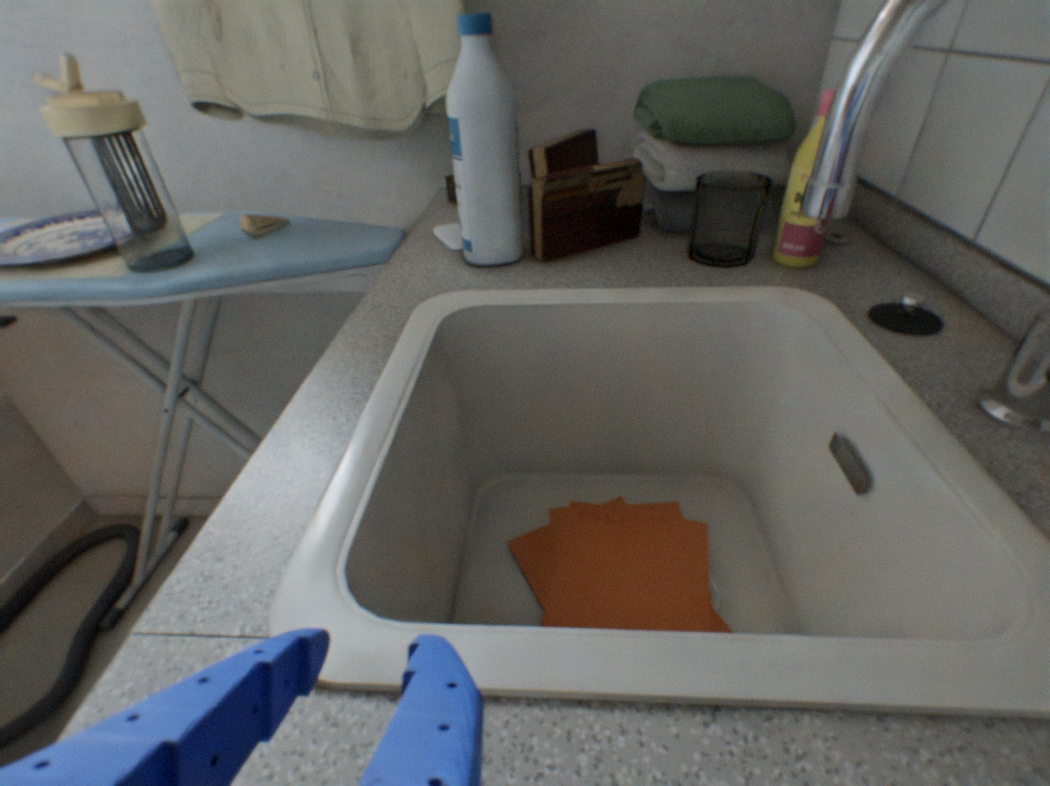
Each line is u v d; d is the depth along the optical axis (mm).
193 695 77
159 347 1209
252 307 1132
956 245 532
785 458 540
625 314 555
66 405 1331
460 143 568
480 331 574
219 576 301
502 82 546
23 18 844
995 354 447
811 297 530
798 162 554
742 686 234
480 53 539
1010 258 477
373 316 555
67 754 64
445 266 656
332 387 451
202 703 75
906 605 354
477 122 553
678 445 642
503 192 598
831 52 794
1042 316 345
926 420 372
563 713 234
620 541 547
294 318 1142
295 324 1151
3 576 1314
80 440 1403
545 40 820
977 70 515
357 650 255
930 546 336
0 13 842
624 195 660
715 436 631
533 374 601
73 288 716
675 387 598
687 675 238
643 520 568
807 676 236
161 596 292
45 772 61
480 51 538
